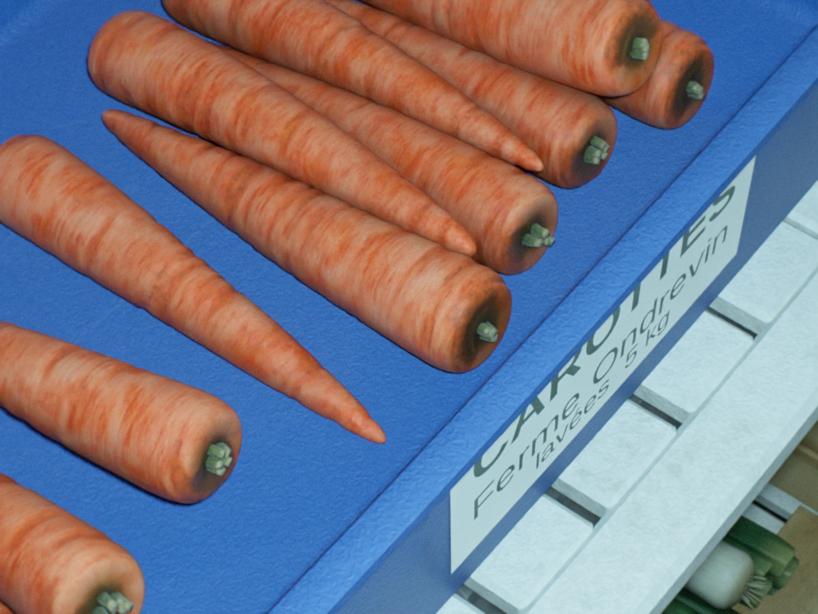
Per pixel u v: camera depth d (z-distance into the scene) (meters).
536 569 0.544
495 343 0.576
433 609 0.526
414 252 0.568
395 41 0.639
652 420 0.572
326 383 0.569
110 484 0.566
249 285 0.608
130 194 0.636
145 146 0.629
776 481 1.024
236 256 0.616
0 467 0.573
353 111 0.616
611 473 0.562
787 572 0.981
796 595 0.989
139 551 0.551
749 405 0.571
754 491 0.562
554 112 0.601
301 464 0.565
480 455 0.460
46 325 0.605
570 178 0.608
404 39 0.637
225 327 0.577
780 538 0.985
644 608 0.534
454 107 0.605
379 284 0.568
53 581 0.478
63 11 0.695
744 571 0.956
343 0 0.661
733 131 0.513
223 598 0.539
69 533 0.489
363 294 0.572
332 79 0.631
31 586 0.481
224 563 0.546
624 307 0.514
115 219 0.594
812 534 1.011
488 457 0.489
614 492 0.557
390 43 0.627
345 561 0.442
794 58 0.528
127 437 0.523
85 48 0.682
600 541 0.547
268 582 0.541
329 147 0.595
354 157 0.592
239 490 0.561
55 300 0.611
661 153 0.628
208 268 0.589
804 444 0.978
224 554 0.548
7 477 0.520
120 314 0.605
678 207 0.498
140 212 0.599
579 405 0.530
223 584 0.542
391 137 0.604
